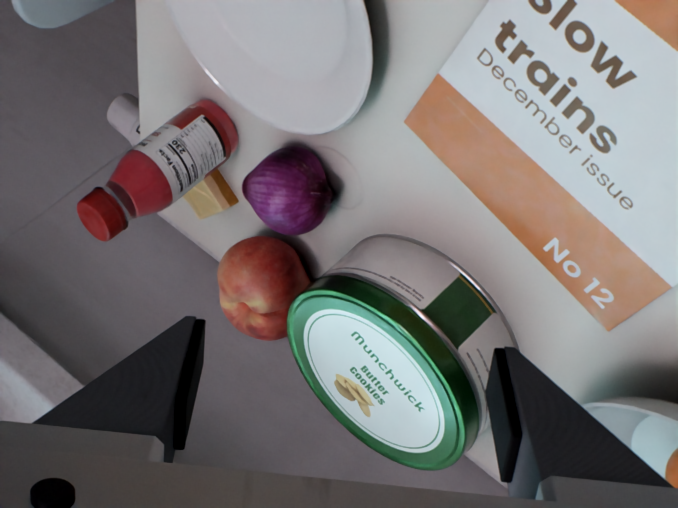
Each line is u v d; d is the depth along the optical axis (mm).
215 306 1326
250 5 883
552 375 926
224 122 1002
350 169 936
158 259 1353
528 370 225
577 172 762
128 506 160
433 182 875
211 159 1001
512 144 787
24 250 1349
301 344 1012
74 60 1495
